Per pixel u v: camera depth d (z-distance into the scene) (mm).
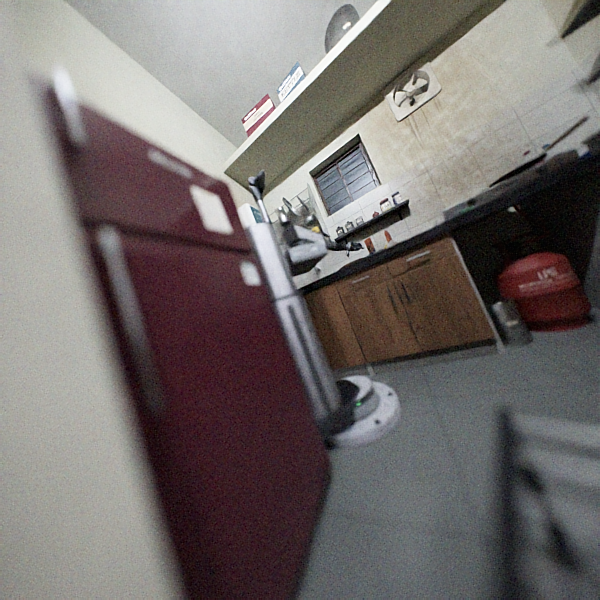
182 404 368
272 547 414
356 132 1804
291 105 1521
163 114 1465
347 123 1833
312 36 1643
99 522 175
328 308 1463
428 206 1603
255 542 389
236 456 419
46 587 145
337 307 1429
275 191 2260
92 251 337
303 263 1032
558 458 509
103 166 404
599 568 337
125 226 399
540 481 335
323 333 1500
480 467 556
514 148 1349
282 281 930
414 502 534
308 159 2041
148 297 386
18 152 218
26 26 895
